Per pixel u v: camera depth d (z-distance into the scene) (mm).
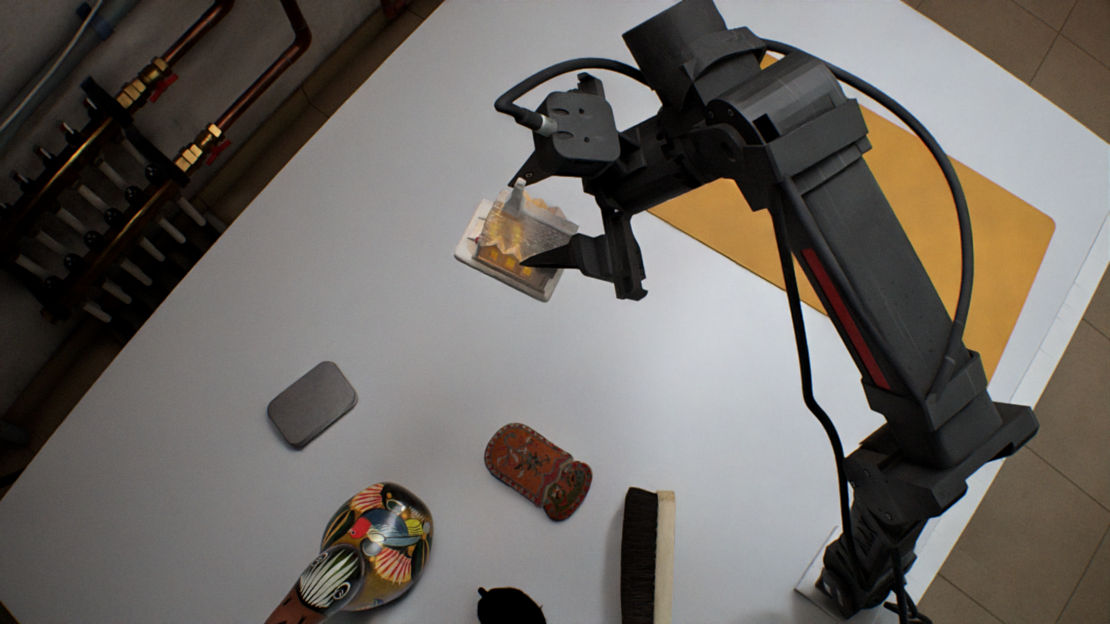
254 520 917
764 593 884
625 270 590
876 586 708
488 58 1087
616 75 1076
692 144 544
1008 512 1634
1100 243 999
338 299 993
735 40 512
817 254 480
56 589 893
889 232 473
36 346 1639
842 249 468
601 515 914
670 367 961
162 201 1543
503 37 1096
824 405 944
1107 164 1029
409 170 1041
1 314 1494
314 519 917
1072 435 1677
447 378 962
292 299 994
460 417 949
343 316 987
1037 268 984
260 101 1802
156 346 980
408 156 1047
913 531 616
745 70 515
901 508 526
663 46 517
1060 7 2005
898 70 1073
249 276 1004
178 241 1686
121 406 958
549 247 660
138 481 931
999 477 1656
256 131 1849
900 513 532
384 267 1004
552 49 1089
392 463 935
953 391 470
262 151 1906
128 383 967
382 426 947
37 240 1471
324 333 981
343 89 1956
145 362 974
